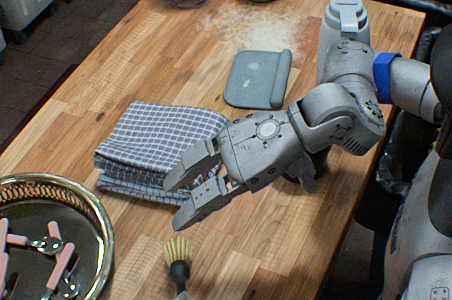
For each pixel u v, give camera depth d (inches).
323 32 35.97
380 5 49.49
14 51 107.48
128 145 37.03
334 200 36.33
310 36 47.11
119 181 36.91
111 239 33.23
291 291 32.38
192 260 34.16
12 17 102.98
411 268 23.70
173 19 49.83
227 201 26.77
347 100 26.01
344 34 34.50
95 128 41.82
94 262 34.38
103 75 45.61
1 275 32.96
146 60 46.43
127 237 35.49
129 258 34.48
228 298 32.36
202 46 47.10
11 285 33.50
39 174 36.79
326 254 33.81
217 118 37.99
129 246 35.05
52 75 101.85
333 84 26.54
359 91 28.07
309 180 29.04
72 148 40.68
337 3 34.88
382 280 50.80
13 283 33.59
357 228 76.89
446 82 19.63
